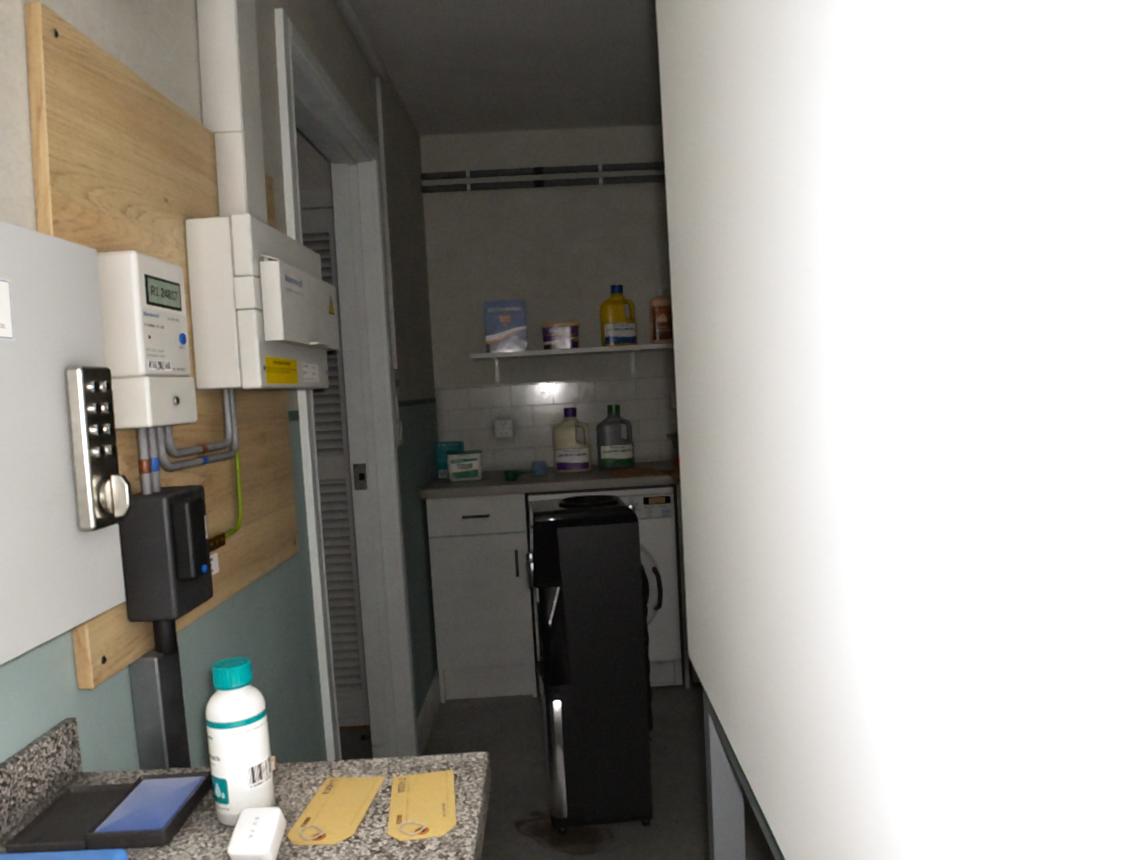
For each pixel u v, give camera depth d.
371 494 2.633
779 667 0.590
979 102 0.271
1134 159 0.198
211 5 1.248
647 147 3.772
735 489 0.714
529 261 3.781
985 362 0.279
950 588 0.314
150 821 0.691
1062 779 0.243
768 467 0.593
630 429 3.633
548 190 3.766
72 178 0.859
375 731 2.688
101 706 0.892
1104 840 0.223
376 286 2.610
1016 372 0.259
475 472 3.414
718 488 0.794
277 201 1.624
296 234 1.688
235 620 1.294
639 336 3.819
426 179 3.710
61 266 0.721
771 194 0.541
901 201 0.339
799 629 0.532
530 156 3.755
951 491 0.309
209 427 1.193
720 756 1.026
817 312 0.460
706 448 0.849
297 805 0.739
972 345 0.287
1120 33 0.199
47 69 0.817
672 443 3.841
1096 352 0.218
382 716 2.686
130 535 0.918
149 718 0.955
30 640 0.646
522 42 2.774
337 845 0.668
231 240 1.143
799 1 0.454
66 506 0.710
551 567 2.204
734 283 0.671
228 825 0.707
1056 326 0.236
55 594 0.685
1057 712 0.245
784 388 0.538
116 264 0.892
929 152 0.310
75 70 0.870
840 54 0.397
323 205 2.951
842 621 0.445
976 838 0.299
